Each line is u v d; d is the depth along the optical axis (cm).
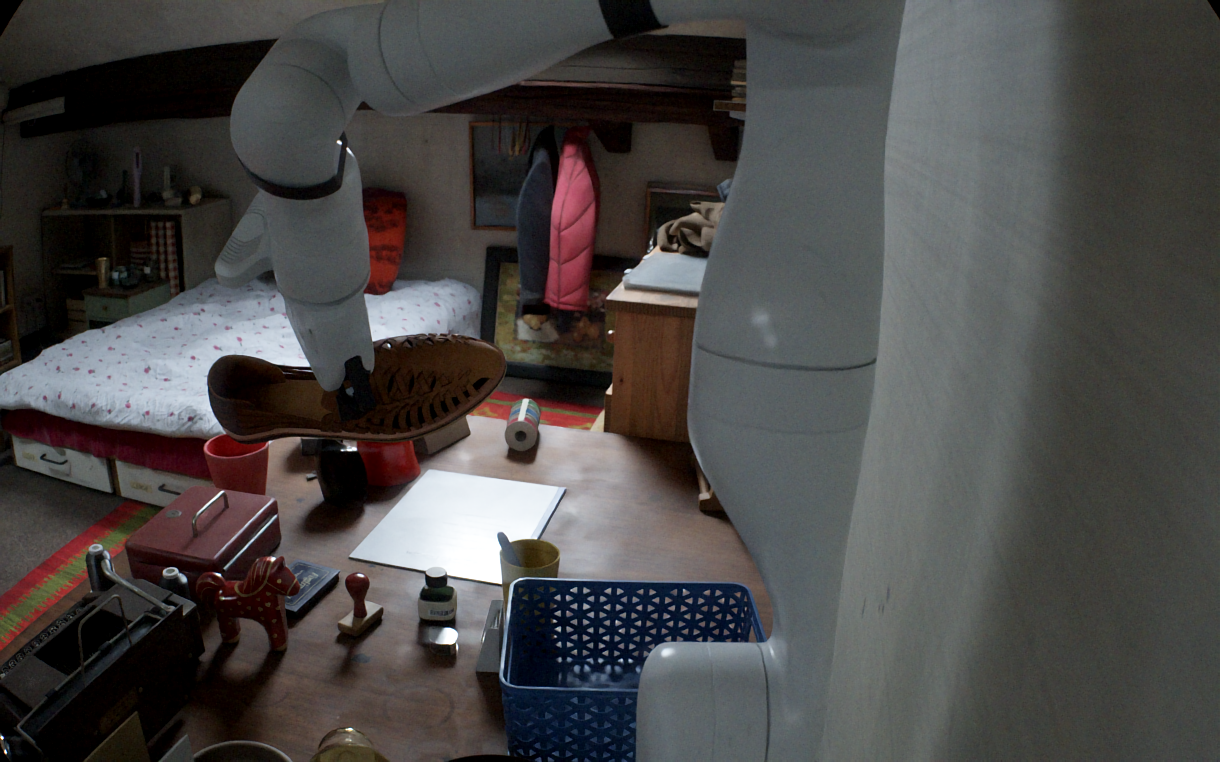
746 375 39.4
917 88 67.8
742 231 40.6
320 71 47.3
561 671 98.2
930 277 56.7
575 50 40.2
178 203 415.5
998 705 28.9
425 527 129.5
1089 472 23.8
